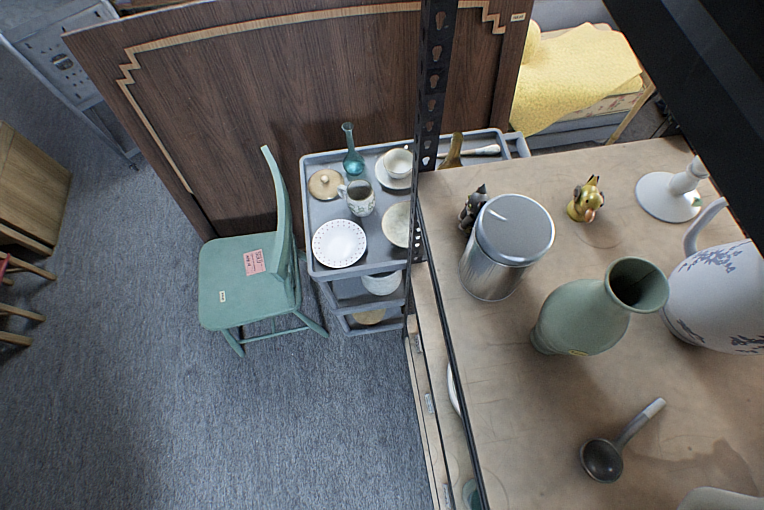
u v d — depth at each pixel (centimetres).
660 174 59.8
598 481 42.4
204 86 125.1
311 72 126.6
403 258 108.7
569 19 215.0
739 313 39.6
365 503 157.0
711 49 9.3
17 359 186.2
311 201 117.5
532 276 54.5
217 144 142.2
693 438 45.6
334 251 109.5
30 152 204.5
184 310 193.6
